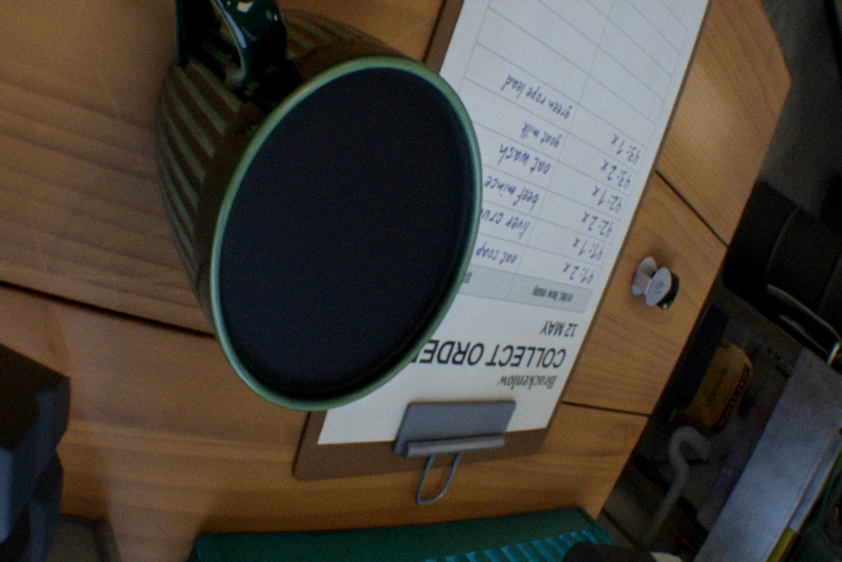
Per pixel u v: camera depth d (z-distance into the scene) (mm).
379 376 202
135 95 211
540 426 470
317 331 183
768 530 1271
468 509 463
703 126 461
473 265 351
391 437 367
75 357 233
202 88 171
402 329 204
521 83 319
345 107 159
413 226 190
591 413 525
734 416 2988
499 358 401
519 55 311
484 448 416
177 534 302
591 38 338
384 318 197
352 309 188
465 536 444
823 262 2297
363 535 385
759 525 1290
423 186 186
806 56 2519
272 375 179
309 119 155
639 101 388
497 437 425
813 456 1226
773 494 1280
